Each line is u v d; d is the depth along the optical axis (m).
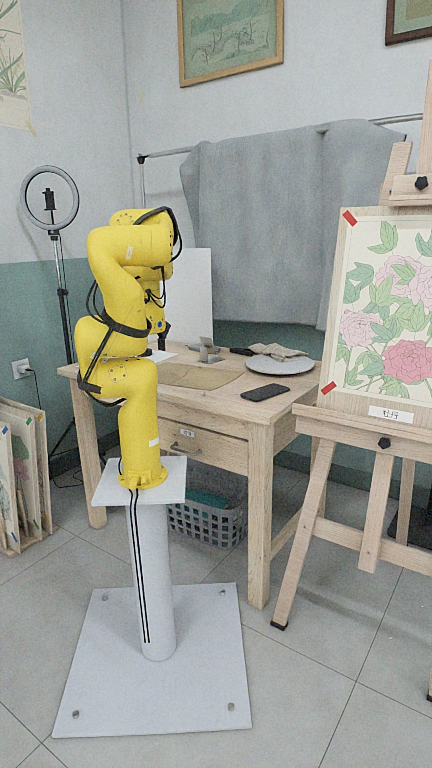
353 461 2.130
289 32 1.748
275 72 1.826
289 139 1.677
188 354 1.835
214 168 1.883
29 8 1.773
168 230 0.908
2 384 1.983
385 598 1.488
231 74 1.921
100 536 1.840
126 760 1.018
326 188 1.668
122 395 1.014
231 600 1.483
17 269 1.951
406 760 1.000
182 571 1.638
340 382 1.178
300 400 1.343
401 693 1.162
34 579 1.602
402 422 1.098
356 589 1.532
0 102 1.754
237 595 1.521
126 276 0.888
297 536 1.319
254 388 1.411
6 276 1.914
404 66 1.562
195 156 1.959
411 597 1.487
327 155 1.629
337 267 1.156
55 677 1.228
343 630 1.369
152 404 1.035
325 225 1.713
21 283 1.978
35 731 1.081
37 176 1.952
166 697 1.159
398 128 1.633
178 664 1.254
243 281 1.967
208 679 1.208
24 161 1.889
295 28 1.731
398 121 1.481
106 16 2.087
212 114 2.042
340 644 1.320
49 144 1.971
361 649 1.300
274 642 1.334
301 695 1.169
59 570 1.648
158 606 1.199
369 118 1.679
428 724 1.078
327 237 1.694
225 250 1.964
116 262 0.890
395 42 1.543
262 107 1.901
